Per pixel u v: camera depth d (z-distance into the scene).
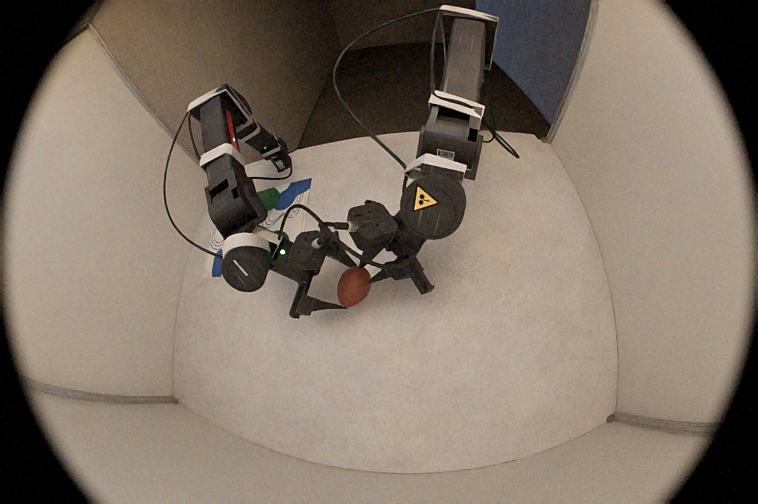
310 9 1.698
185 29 0.415
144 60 0.301
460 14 0.178
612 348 0.311
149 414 0.260
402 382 0.396
